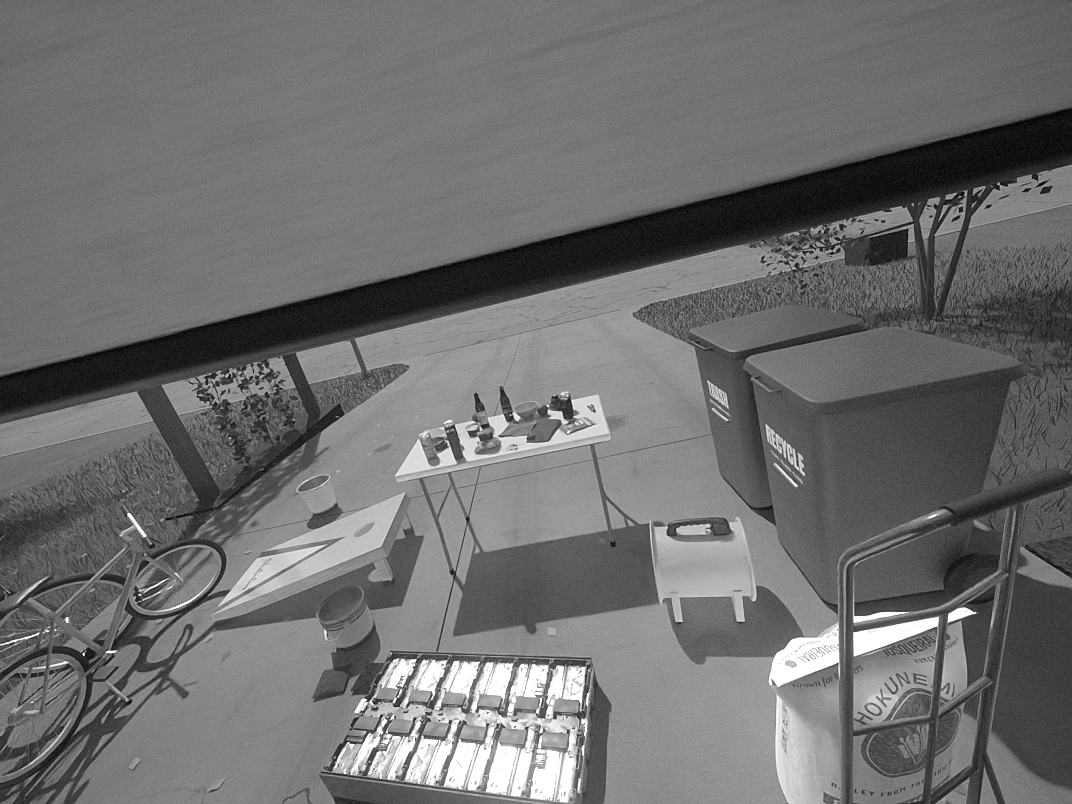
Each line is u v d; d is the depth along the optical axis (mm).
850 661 863
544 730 1615
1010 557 861
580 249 173
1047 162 165
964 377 1469
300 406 9289
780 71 153
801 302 7427
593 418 2558
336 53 148
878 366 1677
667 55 150
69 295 177
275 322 183
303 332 183
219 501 4690
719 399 2588
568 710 1637
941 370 1535
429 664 1975
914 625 1087
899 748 991
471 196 166
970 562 1722
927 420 1547
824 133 160
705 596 1964
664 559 1952
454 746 1615
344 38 147
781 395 1734
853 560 773
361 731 1745
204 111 154
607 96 155
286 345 186
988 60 153
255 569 3106
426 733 1680
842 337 2035
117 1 142
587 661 1792
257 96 152
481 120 157
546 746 1539
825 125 159
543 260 174
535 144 160
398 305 180
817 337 2178
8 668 1998
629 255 174
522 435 2569
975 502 659
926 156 164
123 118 154
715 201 172
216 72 150
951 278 4714
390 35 147
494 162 162
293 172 162
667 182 166
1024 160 164
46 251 171
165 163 160
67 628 2249
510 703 1724
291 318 182
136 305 179
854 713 1013
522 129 158
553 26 147
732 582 1873
